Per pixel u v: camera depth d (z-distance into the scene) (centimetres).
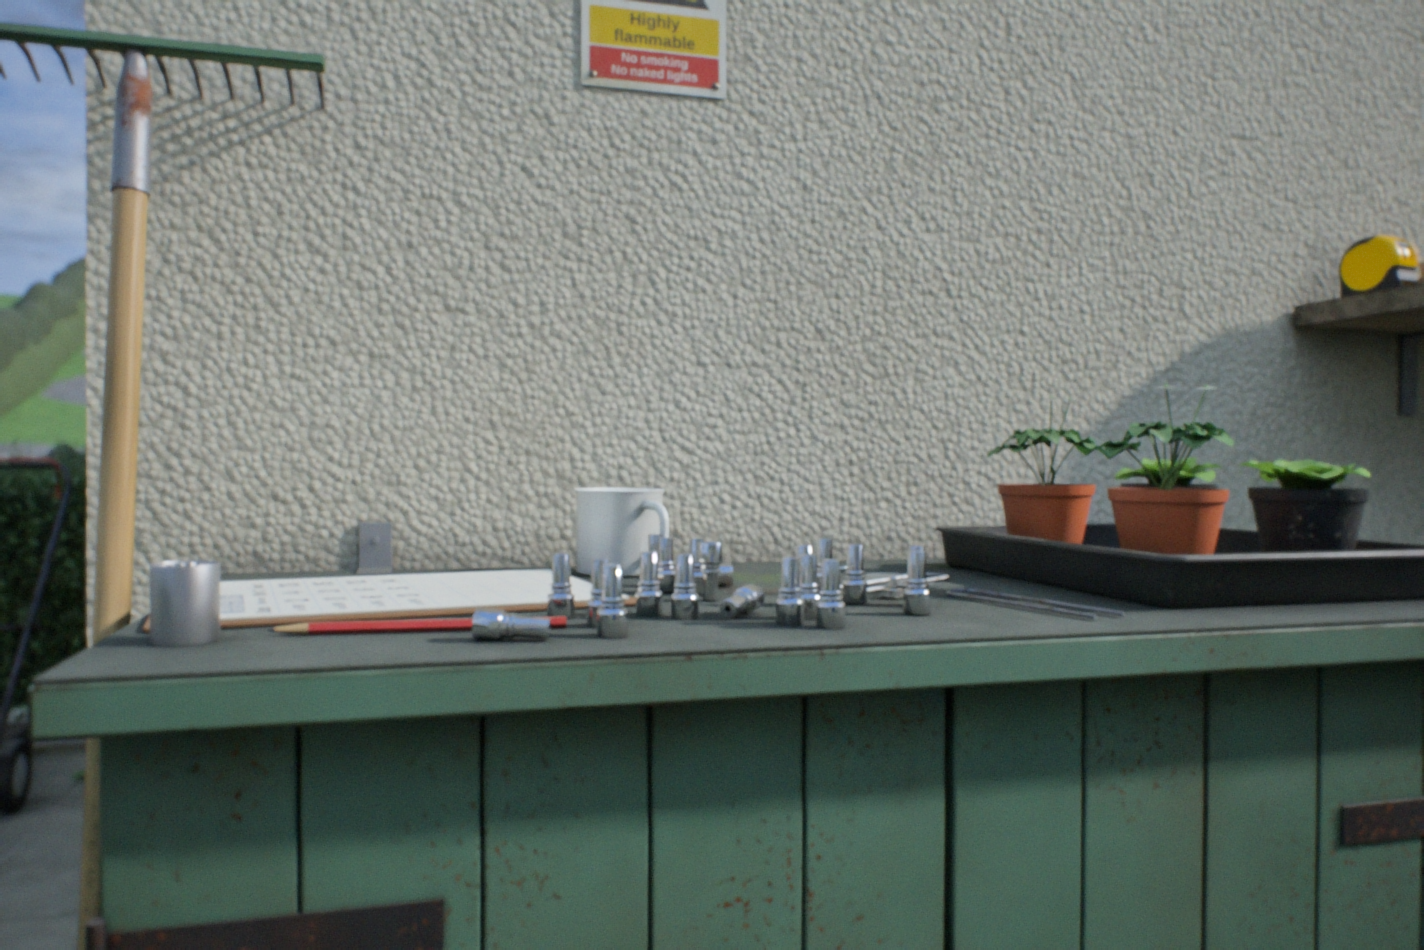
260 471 97.5
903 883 65.3
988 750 66.8
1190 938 71.2
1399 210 133.0
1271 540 87.8
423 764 57.4
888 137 113.9
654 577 71.2
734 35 109.1
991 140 117.3
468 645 59.5
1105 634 65.7
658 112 107.0
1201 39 124.5
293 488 98.3
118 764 53.4
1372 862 75.3
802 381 111.8
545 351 104.4
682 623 68.0
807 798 63.5
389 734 56.9
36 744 377.3
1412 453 134.3
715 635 63.4
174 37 94.9
